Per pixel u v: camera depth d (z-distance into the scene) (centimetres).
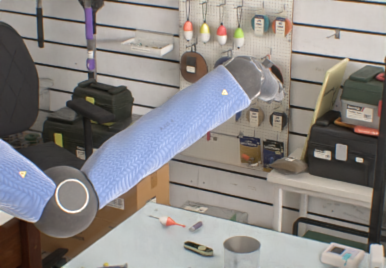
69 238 383.9
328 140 330.7
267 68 195.9
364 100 318.8
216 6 361.7
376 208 248.7
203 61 368.4
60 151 353.0
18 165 147.7
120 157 156.7
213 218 251.5
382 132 242.8
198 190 396.7
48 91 418.6
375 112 317.9
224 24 362.4
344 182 333.4
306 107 359.1
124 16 385.8
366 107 319.1
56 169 152.9
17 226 280.7
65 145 370.7
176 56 380.0
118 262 228.9
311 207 372.7
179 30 373.1
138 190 359.5
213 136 381.9
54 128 370.7
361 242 367.0
